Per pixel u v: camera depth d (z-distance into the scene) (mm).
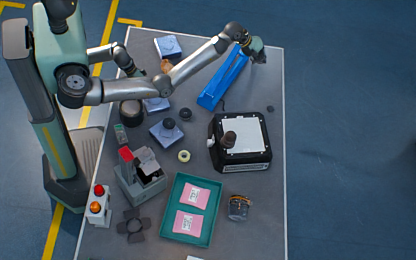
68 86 1493
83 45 1566
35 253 2488
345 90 3424
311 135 3163
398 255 2785
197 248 1785
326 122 3240
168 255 1755
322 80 3443
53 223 2587
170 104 2125
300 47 3592
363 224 2861
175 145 2014
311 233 2780
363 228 2847
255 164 1937
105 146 1962
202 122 2098
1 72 3072
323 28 3743
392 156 3167
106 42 3338
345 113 3308
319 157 3077
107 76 3180
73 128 2926
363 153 3145
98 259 1710
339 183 2993
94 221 1617
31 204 2628
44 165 2548
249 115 2023
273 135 2116
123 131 1873
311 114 3259
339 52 3624
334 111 3303
